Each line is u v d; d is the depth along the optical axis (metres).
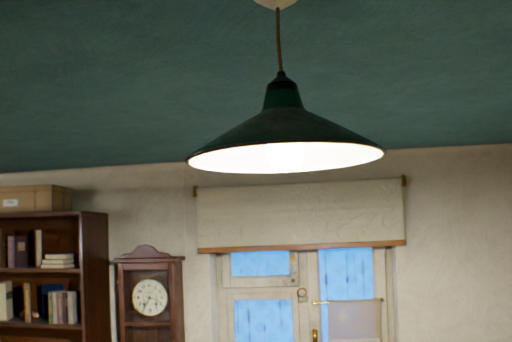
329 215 2.501
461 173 2.494
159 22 0.930
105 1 0.828
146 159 2.537
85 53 1.061
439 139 2.280
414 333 2.438
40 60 1.081
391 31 1.012
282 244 2.516
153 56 1.108
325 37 1.039
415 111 1.721
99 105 1.486
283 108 0.749
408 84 1.395
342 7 0.896
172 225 2.665
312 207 2.520
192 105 1.543
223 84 1.343
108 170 2.743
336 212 2.499
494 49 1.116
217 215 2.578
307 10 0.906
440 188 2.501
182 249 2.643
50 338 2.662
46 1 0.807
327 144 0.850
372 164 2.561
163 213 2.679
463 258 2.447
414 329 2.440
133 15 0.892
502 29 0.996
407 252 2.488
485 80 1.363
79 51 1.047
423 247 2.480
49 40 0.974
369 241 2.454
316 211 2.514
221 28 0.974
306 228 2.509
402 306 2.462
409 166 2.534
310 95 1.483
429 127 2.001
